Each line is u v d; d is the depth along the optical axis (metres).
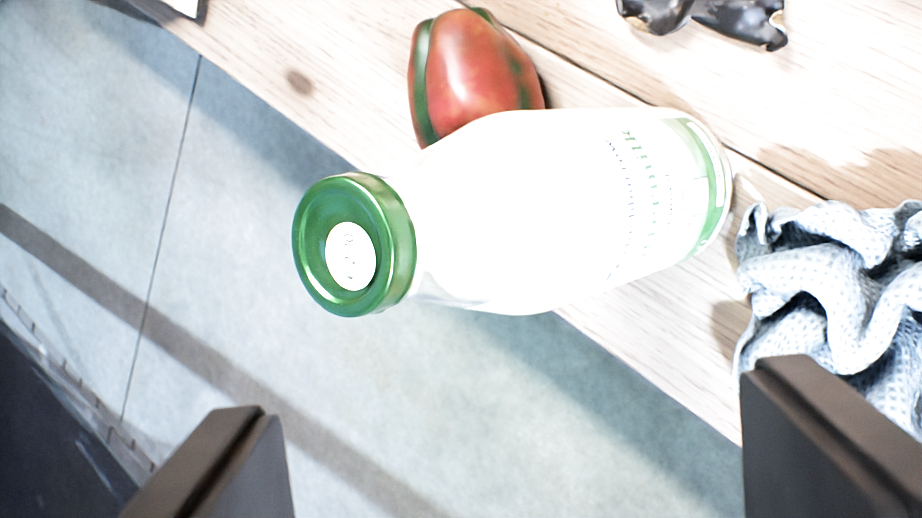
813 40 0.431
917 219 0.373
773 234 0.439
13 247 2.804
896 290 0.383
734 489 1.374
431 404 1.754
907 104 0.409
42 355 2.789
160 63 2.176
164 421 2.381
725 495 1.384
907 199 0.414
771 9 0.436
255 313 2.070
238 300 2.105
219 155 2.077
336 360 1.914
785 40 0.429
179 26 0.749
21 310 2.839
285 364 2.025
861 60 0.419
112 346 2.500
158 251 2.296
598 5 0.501
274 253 1.998
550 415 1.576
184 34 0.746
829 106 0.430
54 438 2.812
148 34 2.191
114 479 2.604
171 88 2.161
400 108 0.605
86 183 2.472
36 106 2.592
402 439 1.819
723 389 0.484
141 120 2.260
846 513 0.070
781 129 0.446
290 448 2.055
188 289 2.229
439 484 1.770
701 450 1.400
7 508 3.110
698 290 0.486
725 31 0.448
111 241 2.429
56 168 2.566
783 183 0.449
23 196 2.717
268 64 0.684
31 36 2.556
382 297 0.283
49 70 2.517
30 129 2.633
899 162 0.414
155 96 2.208
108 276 2.464
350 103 0.634
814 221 0.406
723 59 0.460
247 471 0.086
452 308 1.687
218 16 0.714
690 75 0.473
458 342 1.689
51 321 2.710
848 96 0.424
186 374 2.285
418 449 1.794
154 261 2.309
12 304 2.877
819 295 0.400
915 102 0.407
